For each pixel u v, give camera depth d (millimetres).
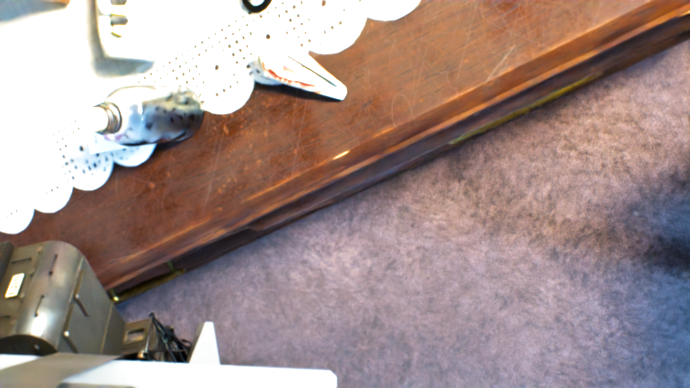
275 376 159
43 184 623
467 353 1345
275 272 1465
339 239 1403
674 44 1110
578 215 1236
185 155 575
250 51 539
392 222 1359
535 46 468
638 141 1184
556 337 1281
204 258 1459
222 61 549
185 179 578
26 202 639
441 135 768
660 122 1168
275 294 1472
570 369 1281
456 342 1349
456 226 1316
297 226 1431
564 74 715
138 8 523
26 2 606
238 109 552
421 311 1365
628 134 1188
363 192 1370
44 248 209
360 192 1372
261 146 549
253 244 1473
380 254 1377
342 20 510
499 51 476
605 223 1222
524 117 1244
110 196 607
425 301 1359
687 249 1183
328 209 1402
